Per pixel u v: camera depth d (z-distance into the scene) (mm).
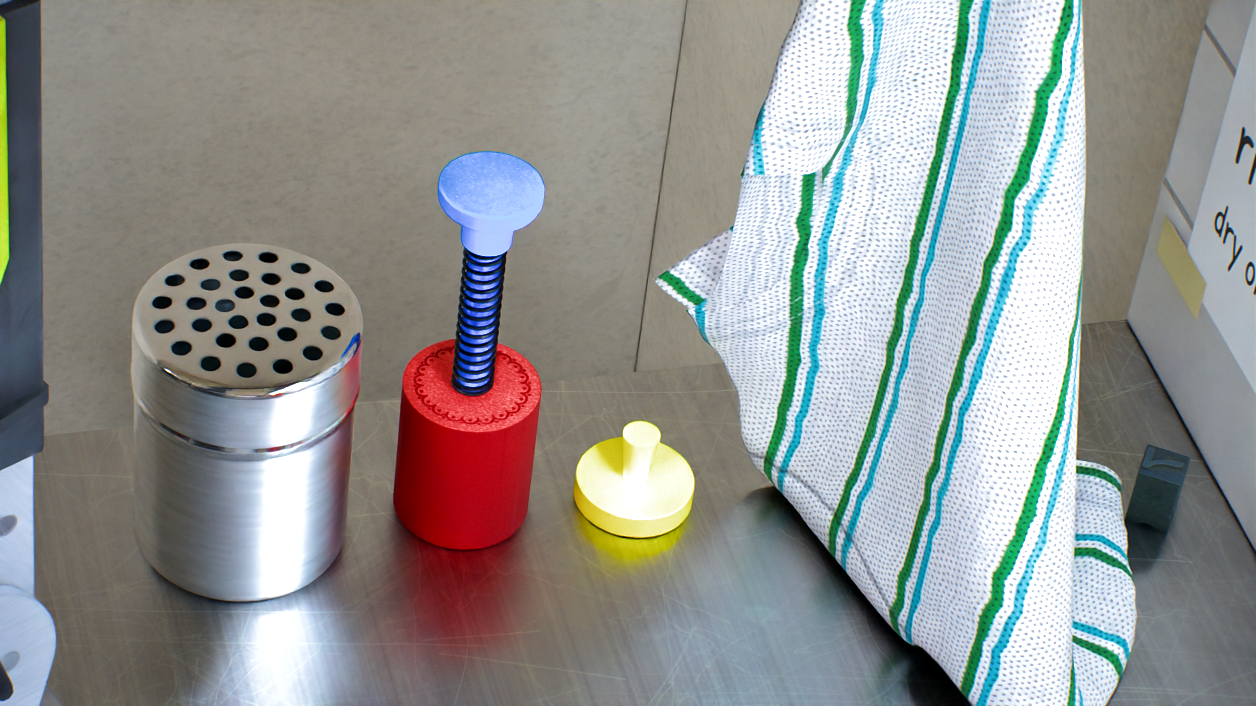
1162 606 1112
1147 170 1215
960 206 1009
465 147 1761
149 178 1720
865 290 1059
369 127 1735
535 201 1023
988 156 991
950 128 1008
